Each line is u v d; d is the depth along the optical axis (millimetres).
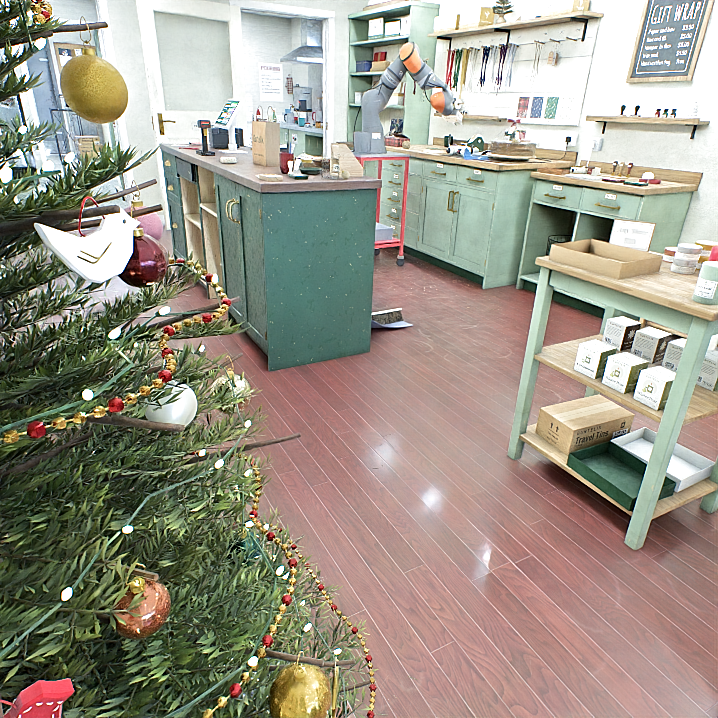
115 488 560
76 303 615
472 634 1445
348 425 2351
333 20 5901
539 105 4312
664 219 3396
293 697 504
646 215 3299
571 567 1668
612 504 1942
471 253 4270
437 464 2117
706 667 1395
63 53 10985
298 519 1812
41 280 417
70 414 373
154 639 568
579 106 4009
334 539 1735
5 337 643
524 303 3922
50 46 10866
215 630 525
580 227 3686
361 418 2407
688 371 1484
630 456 1931
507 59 4515
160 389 428
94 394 360
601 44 3810
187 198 3905
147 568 634
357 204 2667
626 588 1606
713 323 1430
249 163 3116
